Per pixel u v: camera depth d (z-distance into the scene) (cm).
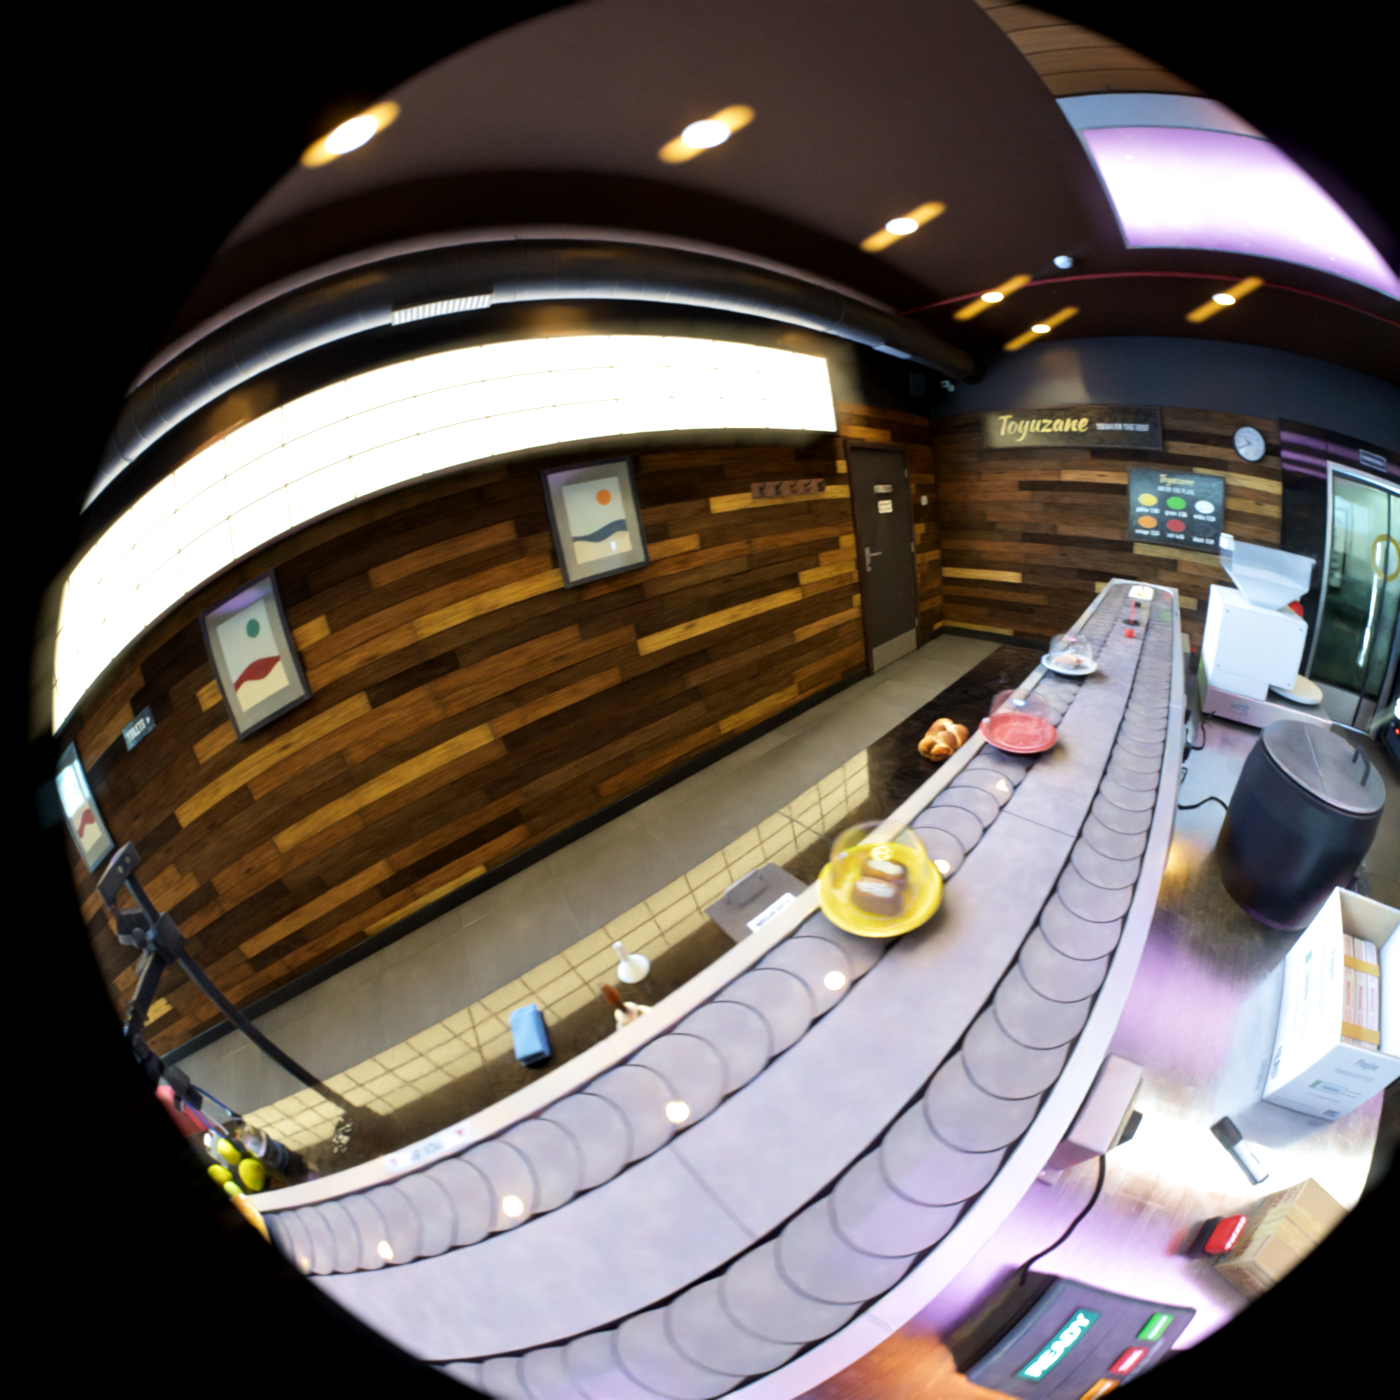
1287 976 28.9
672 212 96.8
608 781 239.1
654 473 211.0
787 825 114.7
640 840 225.4
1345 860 27.4
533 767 204.8
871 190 92.6
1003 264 143.7
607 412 177.2
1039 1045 29.6
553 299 135.5
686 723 268.6
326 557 107.6
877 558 357.2
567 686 210.6
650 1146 25.4
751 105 41.1
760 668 300.2
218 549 59.0
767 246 136.8
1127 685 88.3
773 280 149.1
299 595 101.5
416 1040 54.2
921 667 391.3
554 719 208.7
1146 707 78.7
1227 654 89.1
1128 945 35.3
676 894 96.3
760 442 251.2
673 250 114.4
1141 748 66.6
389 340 89.4
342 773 130.7
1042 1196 22.5
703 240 123.3
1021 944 41.3
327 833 125.7
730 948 81.2
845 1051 33.4
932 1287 11.6
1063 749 70.9
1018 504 348.7
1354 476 100.2
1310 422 113.4
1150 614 138.1
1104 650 109.4
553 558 187.9
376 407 97.8
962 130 47.2
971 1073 29.1
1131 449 248.9
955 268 157.2
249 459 58.2
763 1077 31.8
